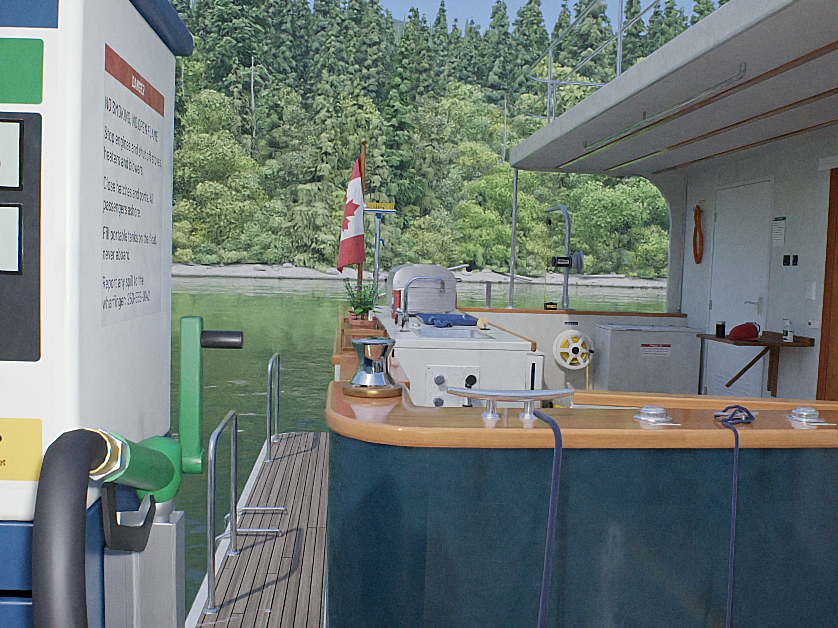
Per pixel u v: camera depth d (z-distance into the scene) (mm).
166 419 1086
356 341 1945
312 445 5848
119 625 798
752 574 1684
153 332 1000
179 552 823
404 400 1899
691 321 6434
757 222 5402
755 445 1651
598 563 1647
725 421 1722
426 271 4195
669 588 1667
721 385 5869
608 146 5228
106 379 802
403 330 3239
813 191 4735
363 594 1649
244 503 4419
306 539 3846
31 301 698
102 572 795
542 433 1602
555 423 1600
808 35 2656
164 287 1056
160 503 798
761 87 3442
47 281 698
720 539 1670
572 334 6273
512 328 6376
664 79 3390
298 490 4676
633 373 6129
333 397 1908
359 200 3922
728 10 2641
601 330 6301
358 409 1762
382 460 1612
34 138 687
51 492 476
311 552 3674
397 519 1607
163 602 808
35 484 710
